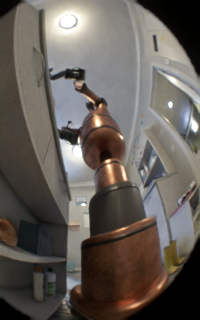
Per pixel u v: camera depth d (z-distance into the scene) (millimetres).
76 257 1987
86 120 768
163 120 1035
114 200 345
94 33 1048
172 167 841
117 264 167
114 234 234
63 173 667
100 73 1603
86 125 731
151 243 166
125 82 1646
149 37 508
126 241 201
